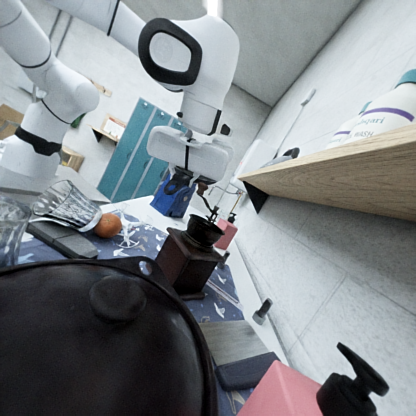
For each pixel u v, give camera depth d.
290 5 1.601
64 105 0.581
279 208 0.813
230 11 1.948
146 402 0.123
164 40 0.292
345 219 0.436
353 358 0.146
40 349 0.115
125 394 0.118
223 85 0.343
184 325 0.216
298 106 1.480
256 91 3.018
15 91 3.178
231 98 3.194
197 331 0.233
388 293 0.283
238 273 0.691
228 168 3.359
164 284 0.280
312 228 0.532
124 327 0.149
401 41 0.603
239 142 3.296
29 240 0.319
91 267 0.220
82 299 0.155
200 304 0.402
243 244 1.005
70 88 0.555
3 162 0.578
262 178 0.654
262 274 0.658
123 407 0.113
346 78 0.867
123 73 3.139
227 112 3.226
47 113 0.581
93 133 3.275
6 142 0.591
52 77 0.557
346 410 0.129
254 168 1.321
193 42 0.299
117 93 3.183
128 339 0.145
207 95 0.344
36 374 0.105
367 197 0.305
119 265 0.267
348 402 0.130
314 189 0.430
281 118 1.910
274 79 2.544
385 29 0.754
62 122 0.617
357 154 0.204
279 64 2.259
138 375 0.131
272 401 0.157
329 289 0.380
